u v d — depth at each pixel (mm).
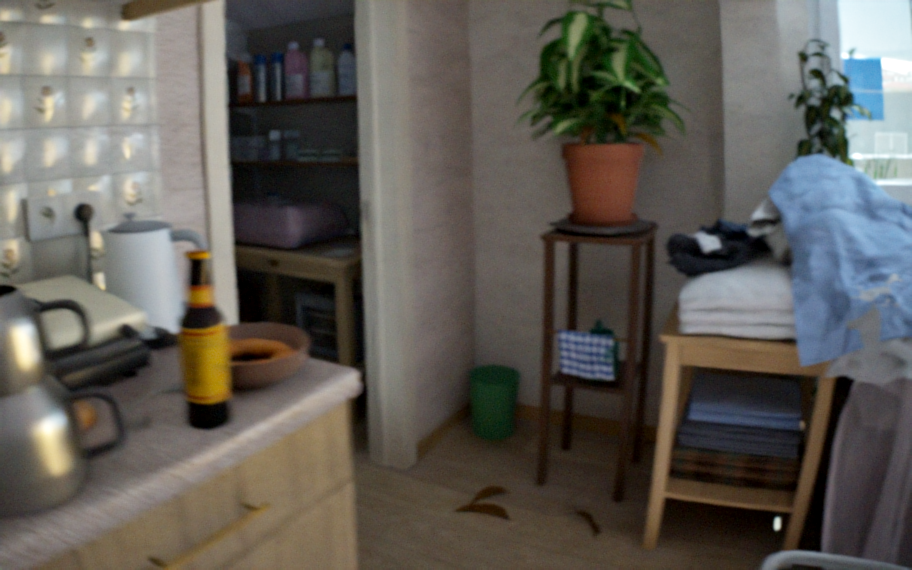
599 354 1906
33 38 1087
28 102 1084
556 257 2512
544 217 2531
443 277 2483
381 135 2203
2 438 523
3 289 621
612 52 1871
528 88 2092
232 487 760
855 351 1201
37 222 1093
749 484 1536
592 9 2353
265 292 3467
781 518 1618
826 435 1644
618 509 1865
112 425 756
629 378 1880
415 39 2279
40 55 1101
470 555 1708
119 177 1261
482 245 2699
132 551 622
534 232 2560
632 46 1802
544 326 2039
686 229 2208
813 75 1851
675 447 1692
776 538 1525
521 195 2582
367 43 2195
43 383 591
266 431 788
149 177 1325
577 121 1930
